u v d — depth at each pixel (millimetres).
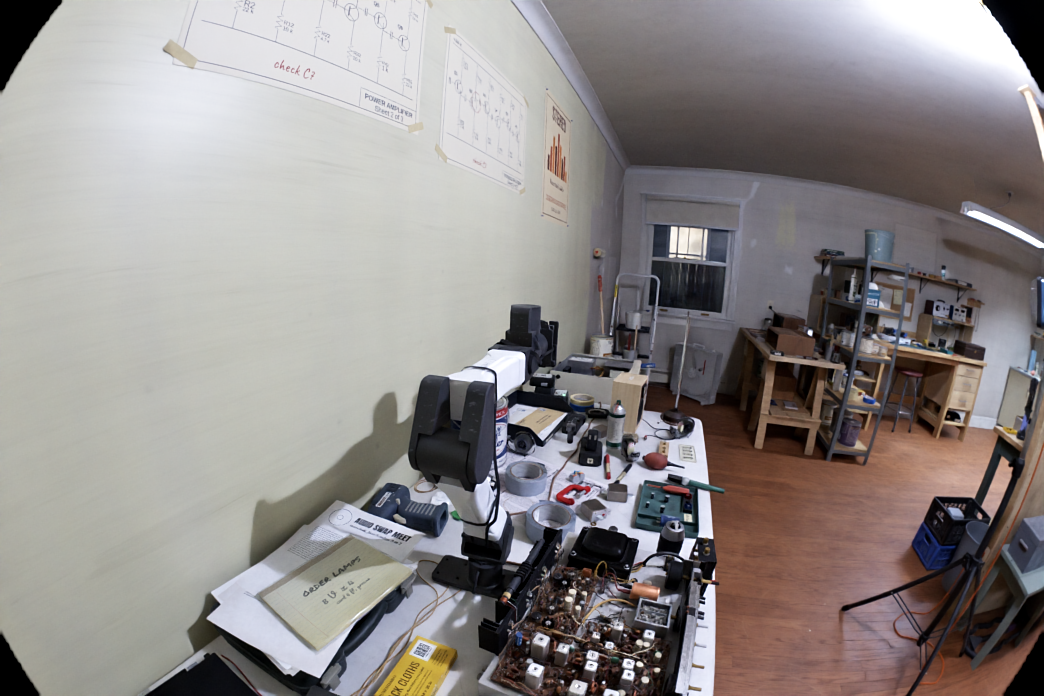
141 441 377
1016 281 2197
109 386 331
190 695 299
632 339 4344
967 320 2554
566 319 2315
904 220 2842
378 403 866
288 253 586
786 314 3546
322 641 409
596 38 1440
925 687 599
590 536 664
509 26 1130
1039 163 619
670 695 364
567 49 1557
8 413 185
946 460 2226
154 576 373
